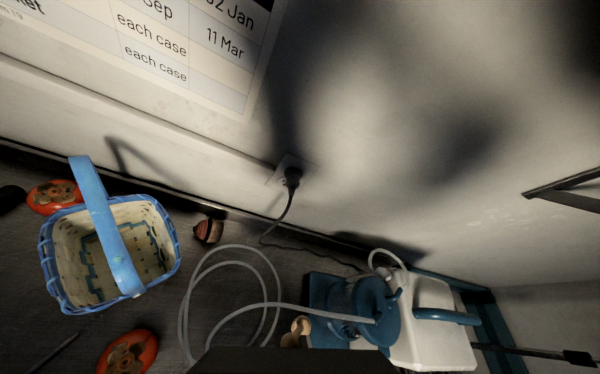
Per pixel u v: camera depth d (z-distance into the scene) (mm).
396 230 544
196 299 414
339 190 405
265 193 439
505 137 267
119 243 224
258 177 391
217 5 176
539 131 255
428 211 445
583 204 302
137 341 311
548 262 654
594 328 748
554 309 843
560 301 836
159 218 386
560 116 236
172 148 341
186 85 242
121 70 234
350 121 266
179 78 235
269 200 463
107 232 225
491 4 162
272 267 521
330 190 408
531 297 911
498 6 163
